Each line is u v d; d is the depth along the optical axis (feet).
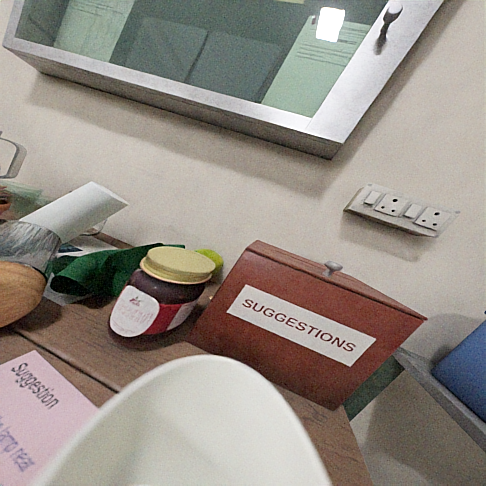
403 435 1.142
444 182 0.971
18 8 1.143
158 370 0.220
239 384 0.270
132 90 1.129
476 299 0.995
